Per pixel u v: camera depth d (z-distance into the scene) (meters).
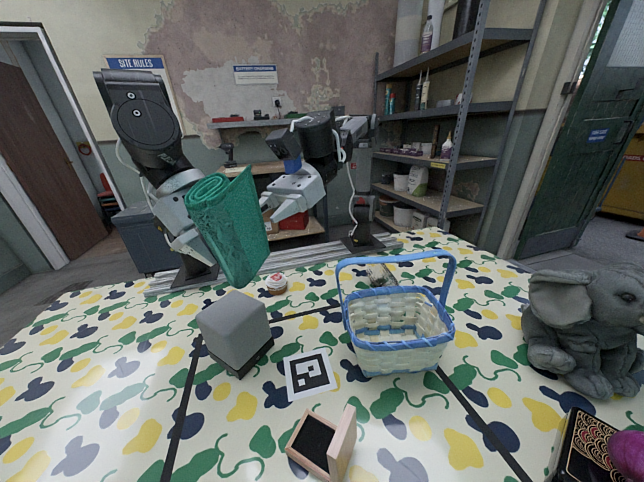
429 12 1.822
